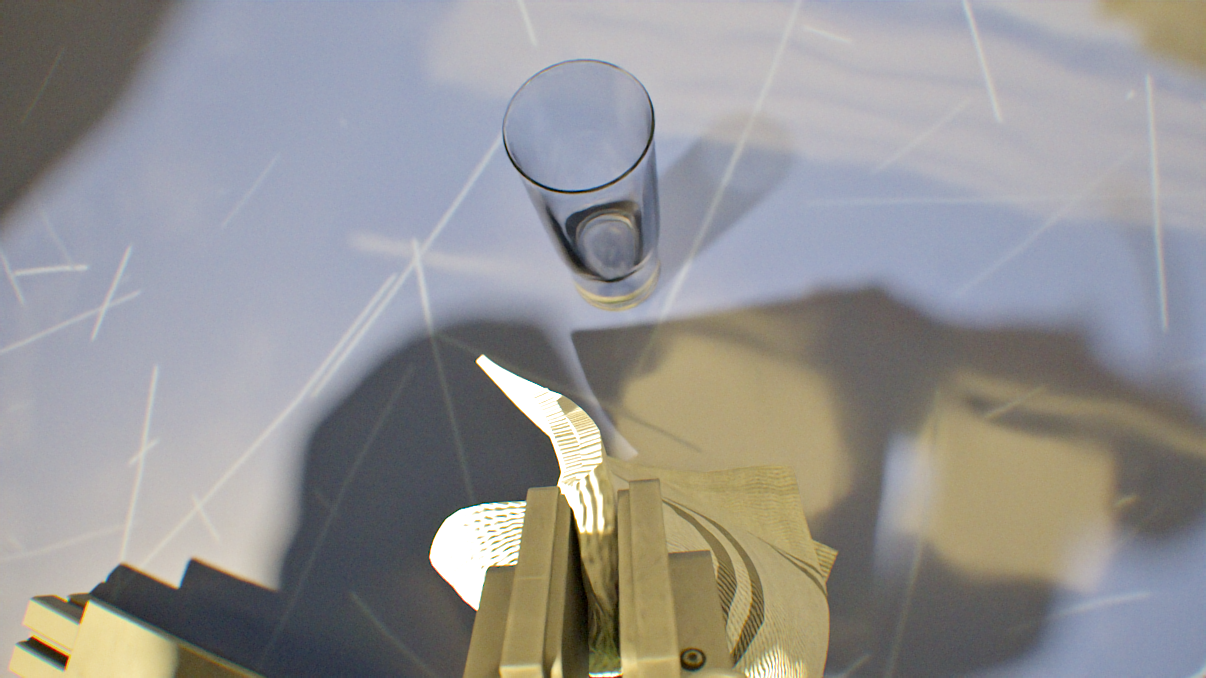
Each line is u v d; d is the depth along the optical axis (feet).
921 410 1.132
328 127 1.380
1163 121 1.208
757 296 1.207
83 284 1.356
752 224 1.239
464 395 1.217
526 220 1.285
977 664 1.029
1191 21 1.252
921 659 1.040
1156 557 1.035
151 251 1.356
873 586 1.075
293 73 1.423
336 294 1.289
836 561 1.090
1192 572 1.022
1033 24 1.282
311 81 1.413
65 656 1.063
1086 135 1.217
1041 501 1.077
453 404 1.215
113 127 1.445
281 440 1.231
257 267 1.320
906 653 1.045
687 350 1.197
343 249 1.310
